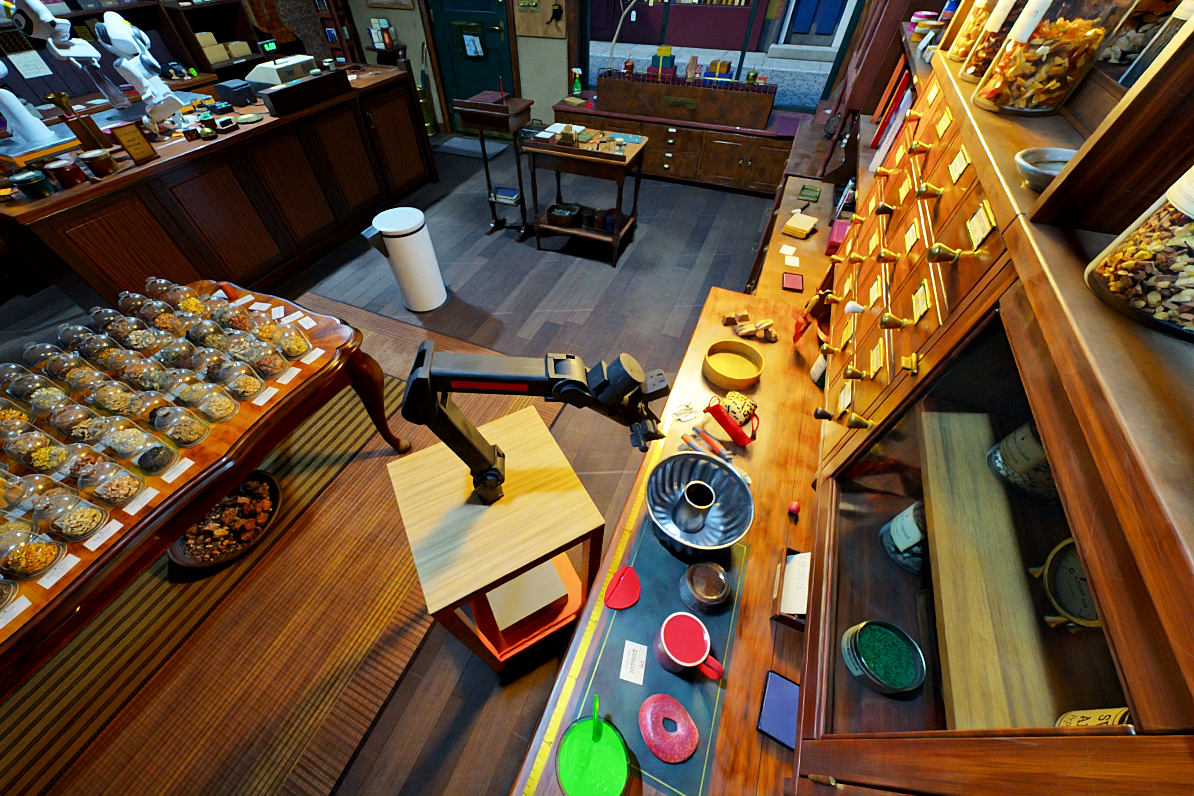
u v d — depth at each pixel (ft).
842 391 2.532
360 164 11.200
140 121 9.079
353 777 4.359
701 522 2.821
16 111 7.851
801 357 4.084
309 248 10.597
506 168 14.592
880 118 6.006
